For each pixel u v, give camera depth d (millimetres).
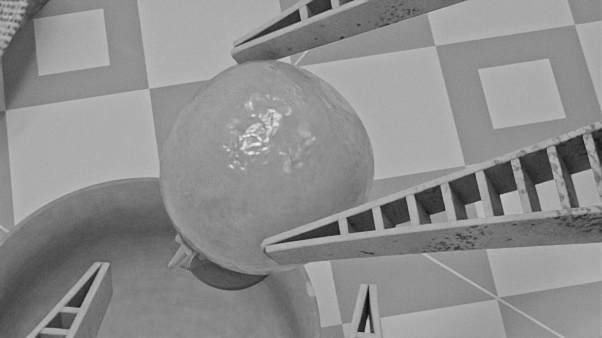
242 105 457
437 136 822
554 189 804
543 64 842
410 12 479
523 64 843
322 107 462
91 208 705
